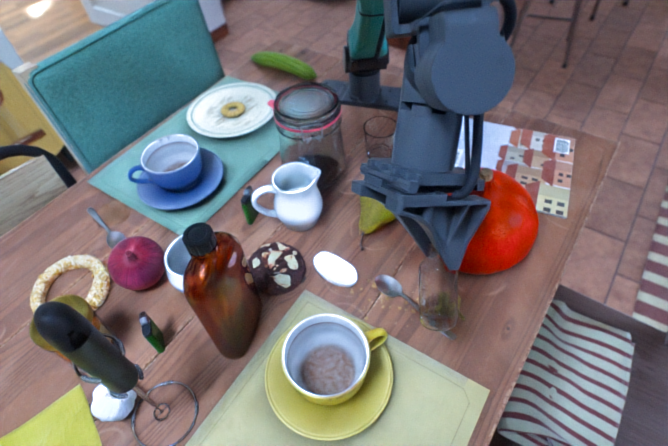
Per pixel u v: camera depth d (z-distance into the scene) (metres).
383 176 0.375
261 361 0.568
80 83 0.851
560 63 2.261
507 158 0.775
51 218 0.773
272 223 0.725
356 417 0.499
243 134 0.874
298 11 2.879
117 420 0.520
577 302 0.907
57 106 0.834
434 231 0.392
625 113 1.968
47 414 0.547
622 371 0.801
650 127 1.894
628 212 1.608
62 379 0.577
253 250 0.692
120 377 0.407
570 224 0.676
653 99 2.014
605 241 1.534
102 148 0.932
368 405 0.507
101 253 0.712
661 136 1.853
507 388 0.526
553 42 2.396
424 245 0.460
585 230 1.571
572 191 0.719
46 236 0.746
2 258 0.721
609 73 2.175
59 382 0.575
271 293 0.633
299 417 0.503
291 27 2.741
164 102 1.016
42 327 0.335
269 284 0.629
